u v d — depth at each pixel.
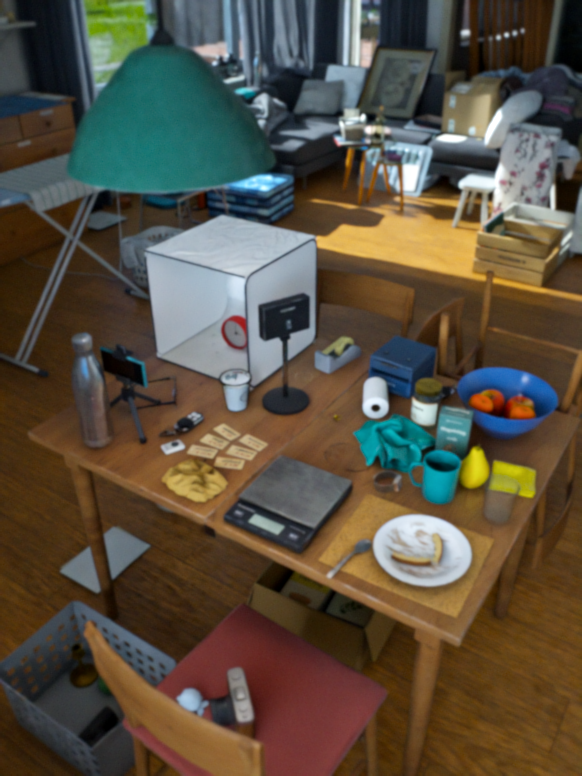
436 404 1.808
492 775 1.834
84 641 2.123
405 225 5.360
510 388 1.910
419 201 5.849
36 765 1.860
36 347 3.784
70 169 1.088
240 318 2.155
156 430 1.857
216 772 1.167
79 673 2.069
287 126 6.291
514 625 2.240
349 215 5.557
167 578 2.413
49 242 5.014
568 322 4.004
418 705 1.556
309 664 1.594
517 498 1.626
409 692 2.042
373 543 1.503
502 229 4.662
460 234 5.195
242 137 1.064
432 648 1.443
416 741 1.630
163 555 2.503
